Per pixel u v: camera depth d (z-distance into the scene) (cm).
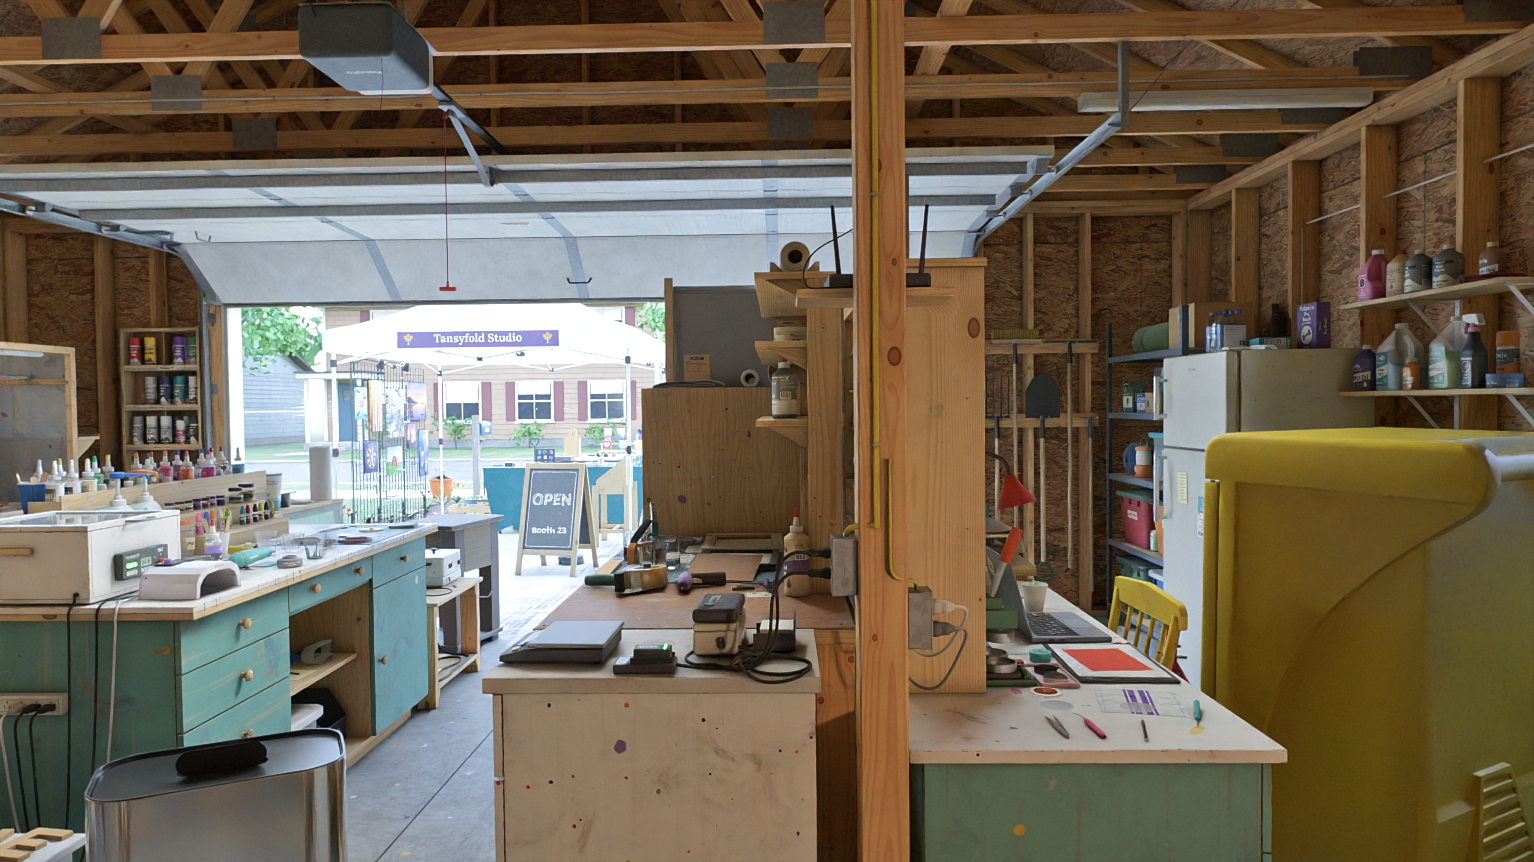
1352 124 433.8
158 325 633.1
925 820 179.3
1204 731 185.8
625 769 175.5
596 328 868.4
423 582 427.3
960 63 622.0
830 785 213.4
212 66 410.8
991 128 460.9
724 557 289.6
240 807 204.9
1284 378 411.0
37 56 349.3
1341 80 396.4
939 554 211.3
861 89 170.0
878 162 170.3
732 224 544.2
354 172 424.4
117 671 255.0
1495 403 366.2
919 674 212.1
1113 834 178.4
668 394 365.3
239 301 621.7
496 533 571.7
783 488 365.1
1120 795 178.1
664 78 631.2
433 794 344.0
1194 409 443.3
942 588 211.5
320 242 580.0
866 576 172.3
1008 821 178.8
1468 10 335.0
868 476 171.8
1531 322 349.5
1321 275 484.3
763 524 365.6
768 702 174.4
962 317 209.7
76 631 255.0
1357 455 231.7
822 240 575.3
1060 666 228.7
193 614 252.1
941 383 210.2
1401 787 227.8
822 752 213.2
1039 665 228.0
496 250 584.0
